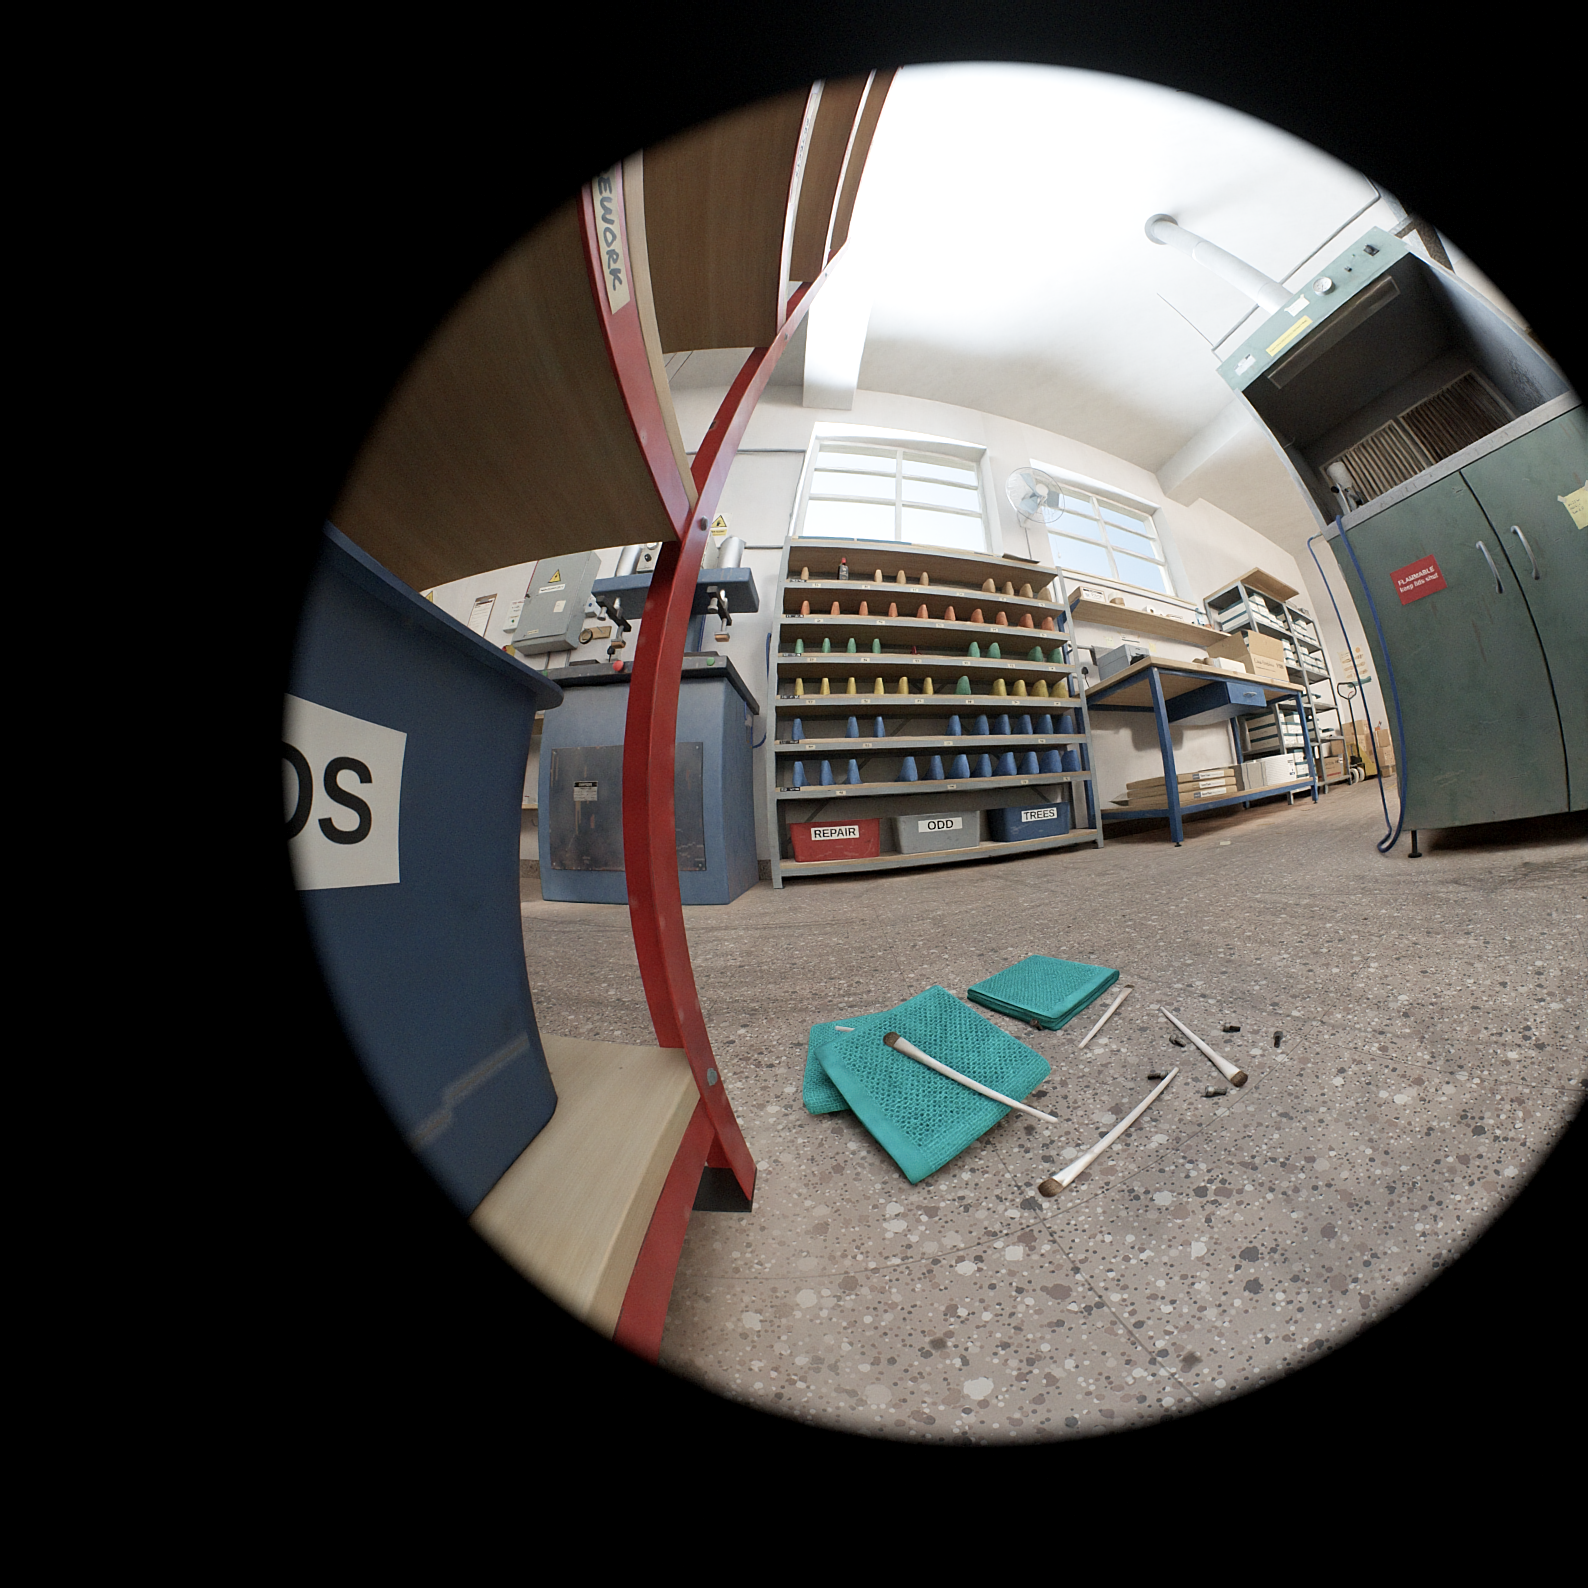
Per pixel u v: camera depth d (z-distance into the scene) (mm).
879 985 526
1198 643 2951
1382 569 579
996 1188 158
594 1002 325
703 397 1801
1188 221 754
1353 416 717
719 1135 131
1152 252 1074
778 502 1927
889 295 1488
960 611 2121
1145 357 2028
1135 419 2734
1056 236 1065
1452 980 180
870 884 1465
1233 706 1987
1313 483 883
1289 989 322
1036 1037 359
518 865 98
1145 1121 201
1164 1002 383
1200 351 1852
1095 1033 349
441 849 52
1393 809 1192
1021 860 1844
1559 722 223
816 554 1775
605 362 69
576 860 862
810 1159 175
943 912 974
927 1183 163
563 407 76
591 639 1390
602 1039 252
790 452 2002
